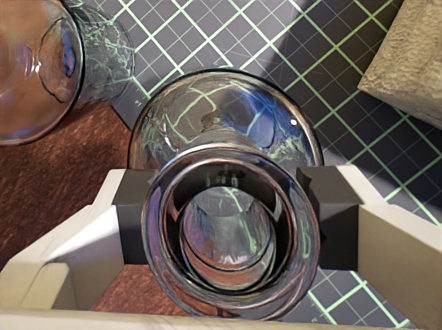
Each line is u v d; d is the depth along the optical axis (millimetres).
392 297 60
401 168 155
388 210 62
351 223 66
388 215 60
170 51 179
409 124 156
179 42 179
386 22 160
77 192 187
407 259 56
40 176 192
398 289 59
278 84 168
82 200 186
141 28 183
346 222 66
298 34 168
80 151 188
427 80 108
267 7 171
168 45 180
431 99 107
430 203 152
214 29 176
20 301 50
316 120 164
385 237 60
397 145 156
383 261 61
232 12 175
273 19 170
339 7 165
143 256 75
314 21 167
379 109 159
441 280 51
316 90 164
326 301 158
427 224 57
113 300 179
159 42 181
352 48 163
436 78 106
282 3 170
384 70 145
